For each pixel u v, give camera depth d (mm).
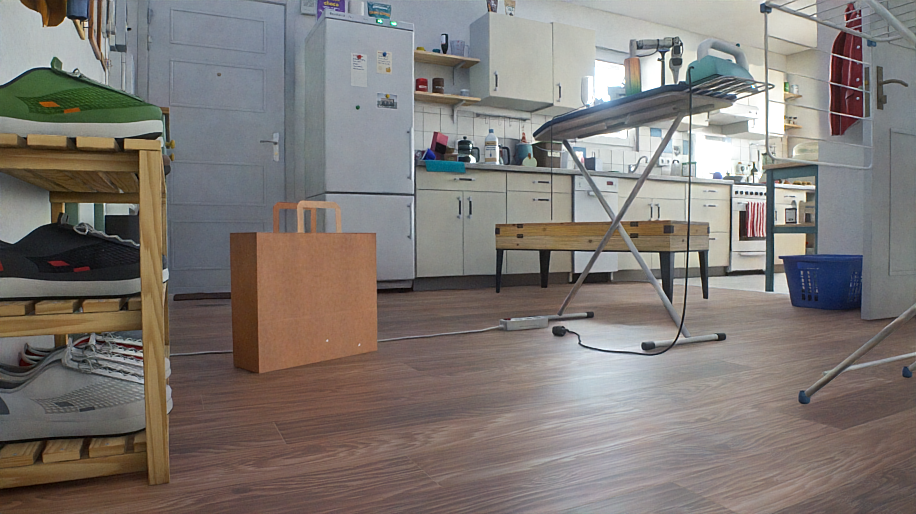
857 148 3289
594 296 3662
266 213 4112
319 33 3716
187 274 3892
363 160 3721
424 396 1370
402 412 1244
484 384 1481
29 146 839
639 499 816
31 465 809
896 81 2400
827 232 3466
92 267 879
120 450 862
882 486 827
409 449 1024
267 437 1081
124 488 843
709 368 1633
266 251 1611
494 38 4506
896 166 2508
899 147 2514
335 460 971
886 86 2471
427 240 4032
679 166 5660
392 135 3803
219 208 3971
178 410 1243
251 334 1619
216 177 3956
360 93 3699
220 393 1386
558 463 955
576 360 1763
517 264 4361
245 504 802
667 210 5028
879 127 2457
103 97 862
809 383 1443
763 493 823
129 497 814
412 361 1760
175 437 1072
